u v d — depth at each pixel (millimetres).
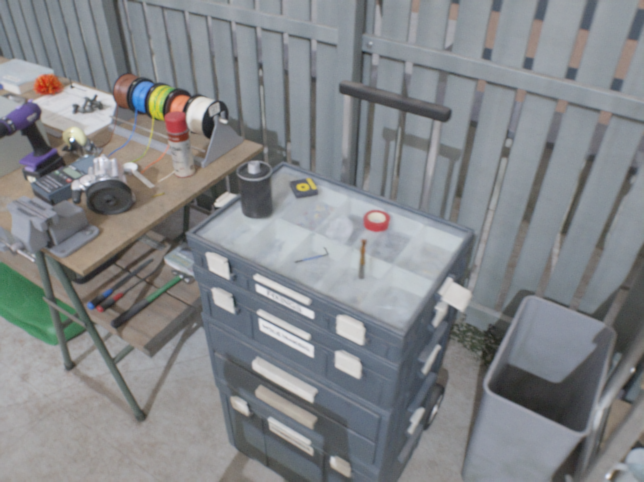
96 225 1470
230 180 2476
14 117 1486
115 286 1952
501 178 2783
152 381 2026
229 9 1904
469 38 1527
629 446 1230
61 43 2625
